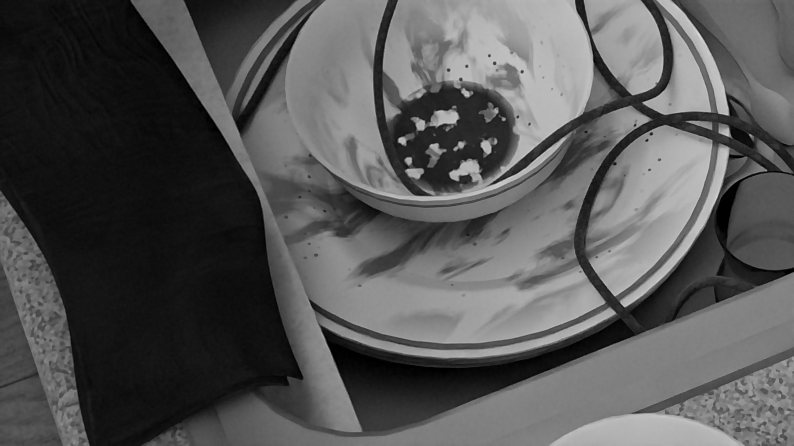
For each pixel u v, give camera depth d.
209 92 1.011
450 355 1.026
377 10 1.108
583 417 0.872
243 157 0.992
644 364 0.886
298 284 0.957
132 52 0.963
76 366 0.889
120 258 0.900
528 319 1.040
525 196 1.093
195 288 0.894
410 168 1.095
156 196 0.919
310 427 0.873
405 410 1.048
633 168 1.096
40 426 1.902
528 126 1.104
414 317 1.043
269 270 0.922
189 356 0.877
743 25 1.168
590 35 1.132
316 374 0.933
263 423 0.873
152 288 0.894
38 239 0.921
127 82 0.953
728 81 1.148
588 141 1.110
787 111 1.134
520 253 1.075
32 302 0.908
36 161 0.938
